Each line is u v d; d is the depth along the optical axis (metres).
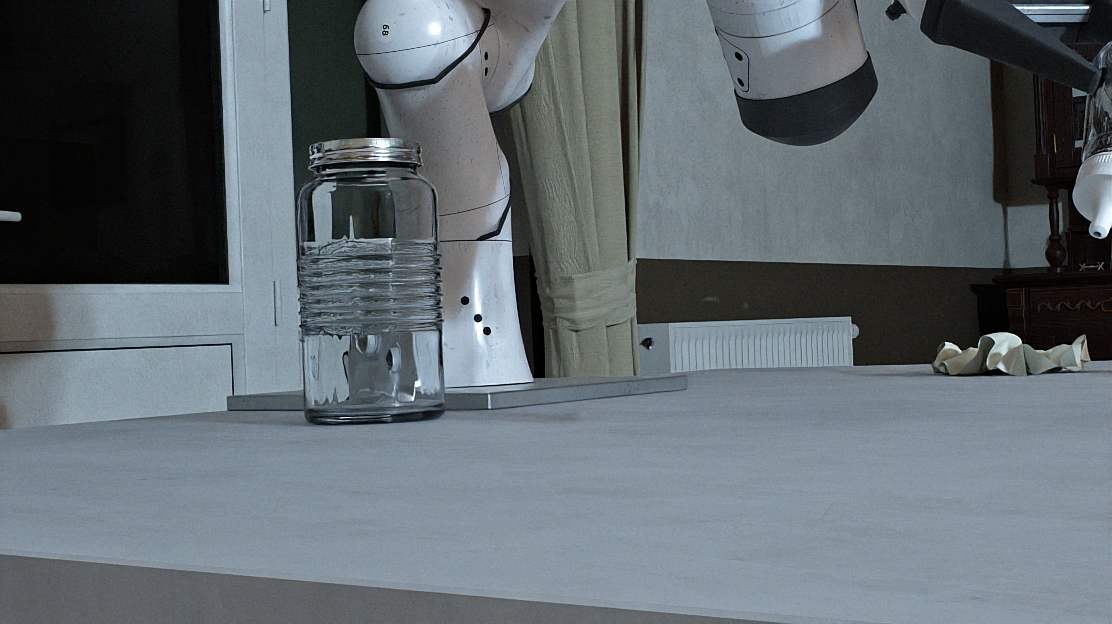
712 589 0.375
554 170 3.381
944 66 5.690
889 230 5.237
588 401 1.398
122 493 0.686
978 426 0.889
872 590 0.365
